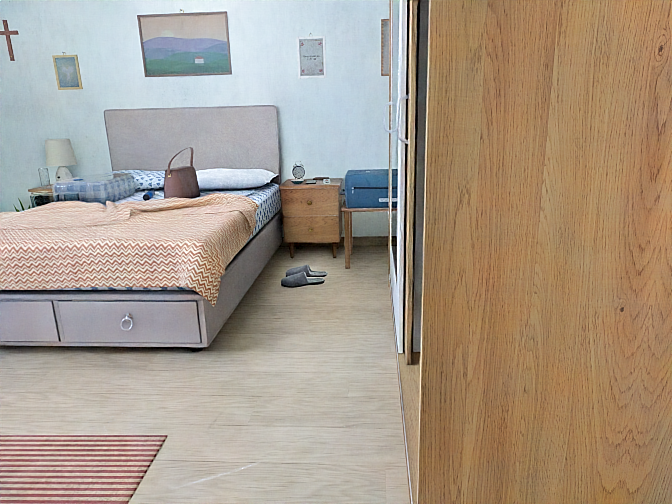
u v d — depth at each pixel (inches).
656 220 32.66
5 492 57.05
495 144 32.00
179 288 83.93
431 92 31.38
